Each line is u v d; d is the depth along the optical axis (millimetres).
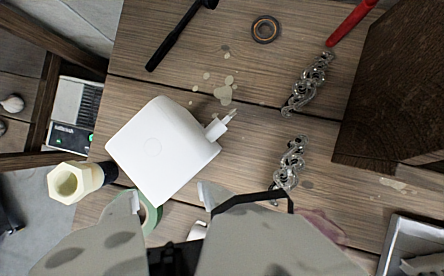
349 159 196
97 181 216
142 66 260
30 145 650
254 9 247
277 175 218
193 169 149
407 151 134
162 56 254
